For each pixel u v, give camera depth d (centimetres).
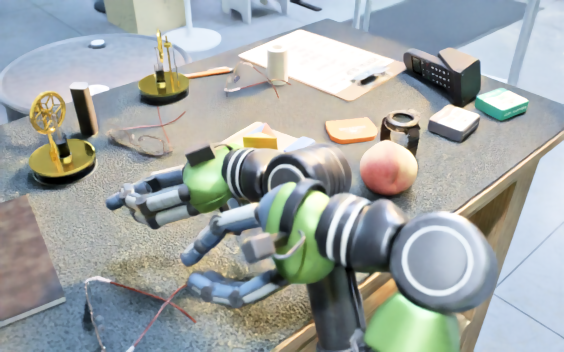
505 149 91.9
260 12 381.0
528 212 203.7
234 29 353.8
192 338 59.7
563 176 223.0
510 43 339.4
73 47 142.8
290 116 100.3
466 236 38.0
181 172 65.1
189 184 59.6
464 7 393.1
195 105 103.3
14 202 77.2
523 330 159.2
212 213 77.3
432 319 37.7
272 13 379.6
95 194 80.5
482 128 97.5
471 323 130.7
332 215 43.5
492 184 84.7
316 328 57.9
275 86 110.3
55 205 78.3
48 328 60.6
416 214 77.6
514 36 349.1
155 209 60.7
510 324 161.0
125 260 69.4
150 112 100.9
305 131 96.0
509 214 111.3
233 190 60.0
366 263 41.1
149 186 66.1
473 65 101.8
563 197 211.5
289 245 45.2
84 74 129.6
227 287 50.1
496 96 102.6
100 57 137.8
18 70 131.1
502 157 89.9
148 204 60.2
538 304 167.3
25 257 68.2
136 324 61.2
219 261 69.5
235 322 61.6
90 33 345.4
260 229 74.6
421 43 336.6
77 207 78.0
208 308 63.2
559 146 241.8
